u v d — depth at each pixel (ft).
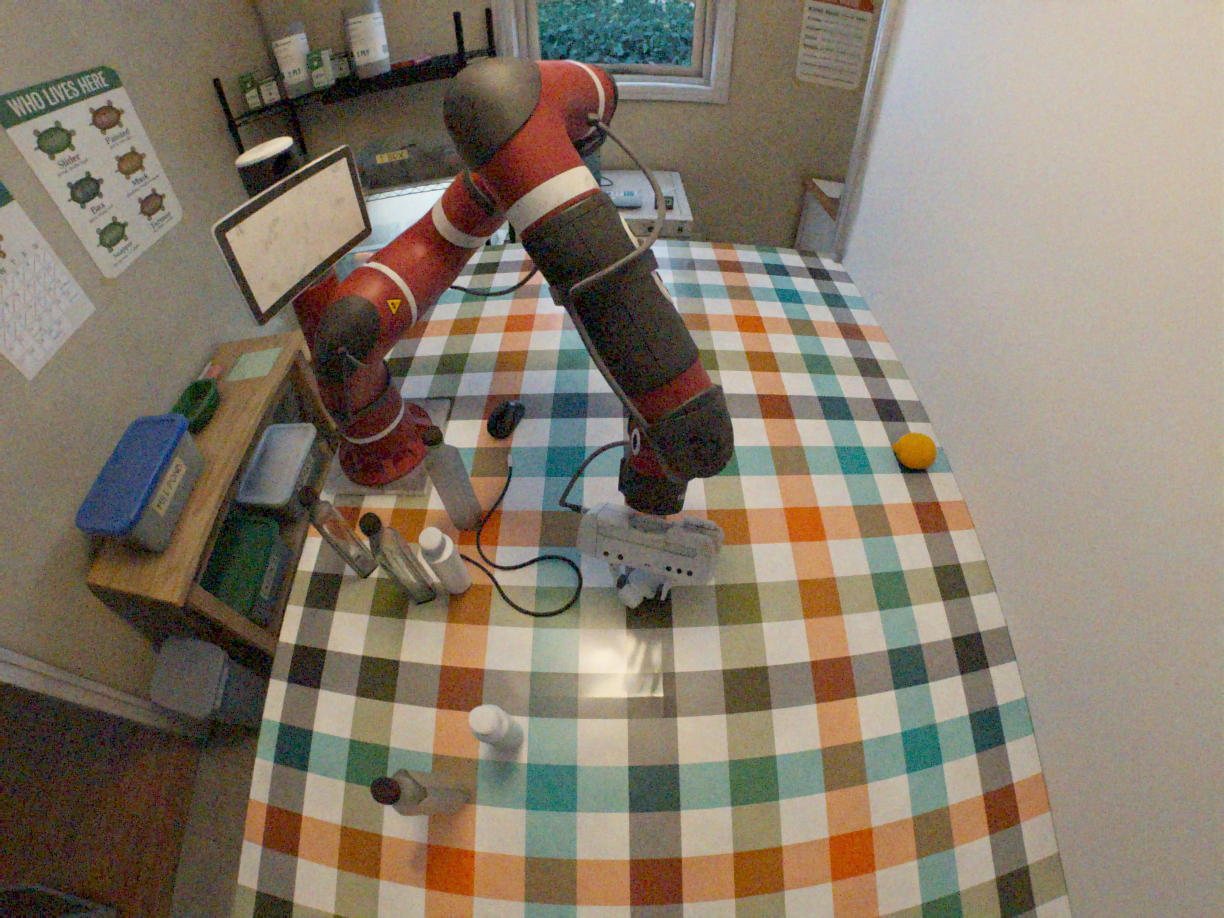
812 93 5.292
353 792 1.785
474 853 1.672
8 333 2.012
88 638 2.705
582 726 2.079
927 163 2.782
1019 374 2.224
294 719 1.968
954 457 2.941
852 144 5.846
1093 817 1.312
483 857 1.664
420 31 4.523
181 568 2.906
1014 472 2.305
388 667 2.202
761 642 2.325
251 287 1.605
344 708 2.043
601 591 2.504
